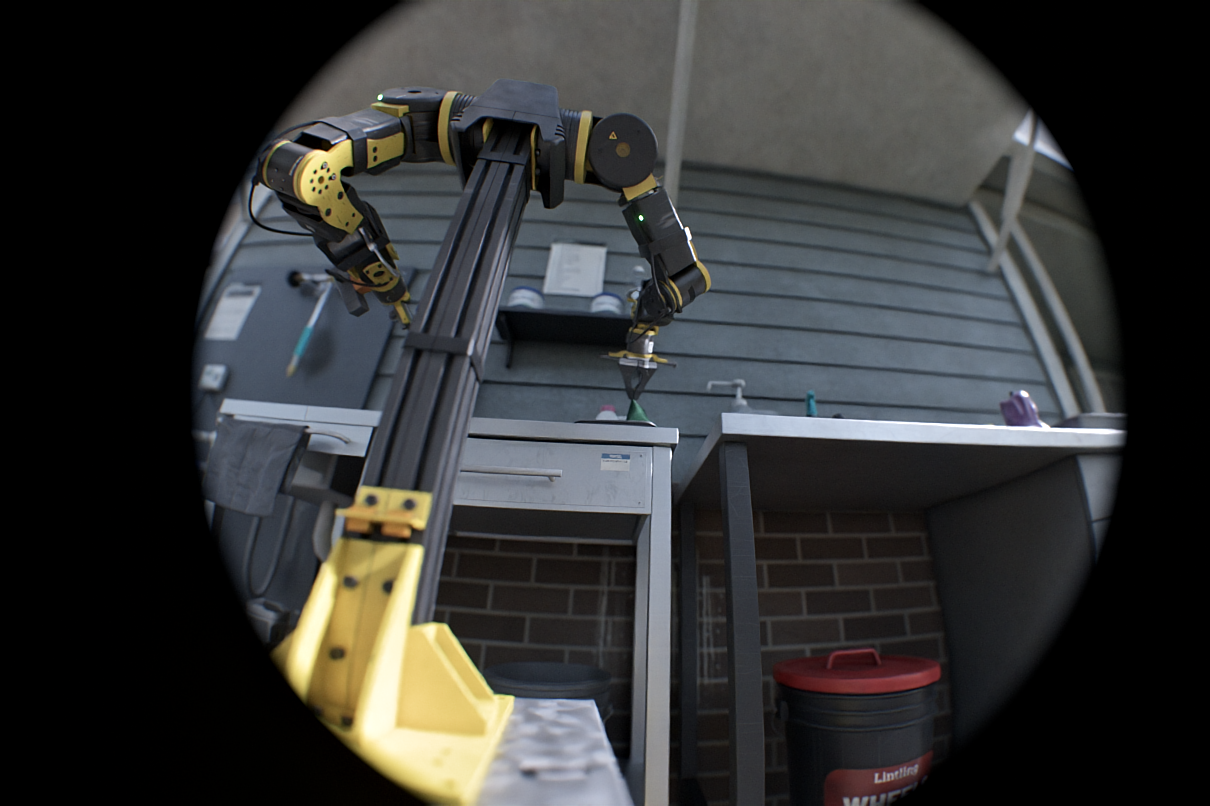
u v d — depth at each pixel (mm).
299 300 1353
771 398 1395
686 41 1295
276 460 586
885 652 1053
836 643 1057
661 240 611
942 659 1050
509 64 1503
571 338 1365
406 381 353
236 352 1233
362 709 195
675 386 1369
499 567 1067
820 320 1565
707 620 1059
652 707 551
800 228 1805
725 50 1462
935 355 1555
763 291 1599
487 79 1553
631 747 869
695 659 952
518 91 531
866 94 1574
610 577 1085
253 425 607
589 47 1458
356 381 1238
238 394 1168
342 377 1239
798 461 777
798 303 1600
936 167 1849
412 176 1738
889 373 1494
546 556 1092
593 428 719
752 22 1362
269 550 981
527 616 1020
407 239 1551
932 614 1108
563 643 1001
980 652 937
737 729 495
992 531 970
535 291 1322
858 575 1145
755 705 510
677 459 1258
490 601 1026
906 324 1609
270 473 575
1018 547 882
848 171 1919
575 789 200
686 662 947
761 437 665
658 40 1435
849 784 558
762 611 1081
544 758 243
